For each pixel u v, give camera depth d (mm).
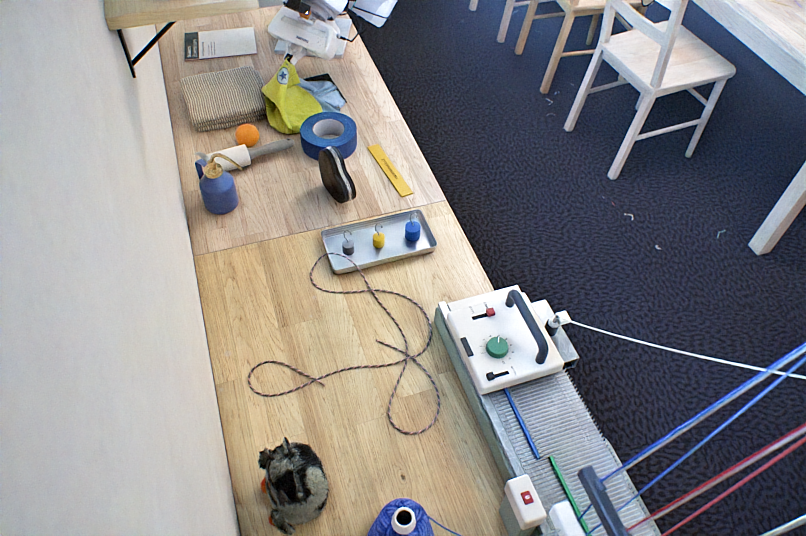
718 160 2796
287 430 1129
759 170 2763
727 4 2238
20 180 375
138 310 638
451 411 1163
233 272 1352
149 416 570
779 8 2175
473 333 1156
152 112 1253
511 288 1275
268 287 1329
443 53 3259
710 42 3416
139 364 582
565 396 1125
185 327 971
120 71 927
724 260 2424
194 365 968
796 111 3047
